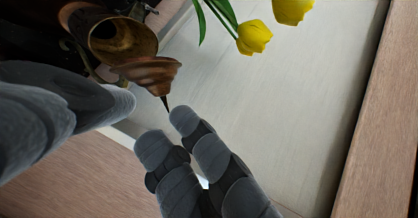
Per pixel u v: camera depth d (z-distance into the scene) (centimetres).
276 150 26.2
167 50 26.7
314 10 35.6
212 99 26.2
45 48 18.0
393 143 25.1
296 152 26.9
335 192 26.6
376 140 24.7
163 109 24.3
